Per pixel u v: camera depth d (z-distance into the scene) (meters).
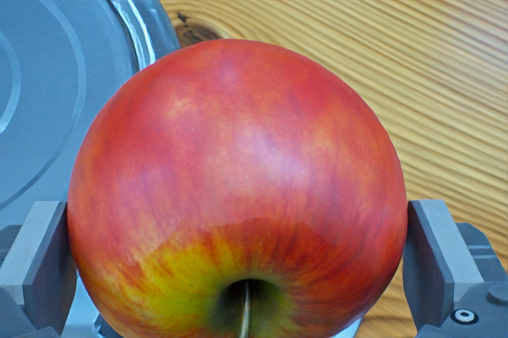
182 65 0.172
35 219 0.175
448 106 0.598
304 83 0.170
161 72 0.173
